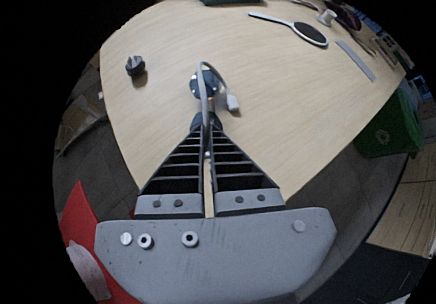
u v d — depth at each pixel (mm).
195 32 233
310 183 1257
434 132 1522
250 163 107
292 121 258
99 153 903
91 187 865
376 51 413
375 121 1043
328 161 267
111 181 925
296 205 1217
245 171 111
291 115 258
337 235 1290
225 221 63
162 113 214
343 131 282
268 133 247
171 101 218
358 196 1374
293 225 65
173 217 70
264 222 66
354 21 291
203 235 57
